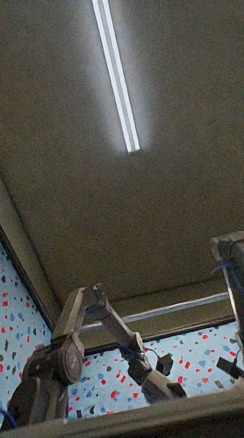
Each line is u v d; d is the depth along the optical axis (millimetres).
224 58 2135
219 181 2562
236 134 2383
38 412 345
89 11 1986
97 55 2103
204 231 2785
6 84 2171
